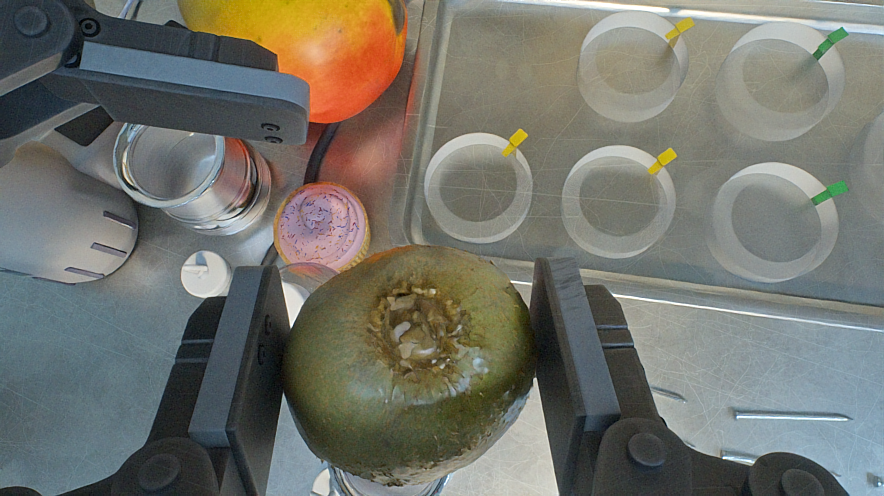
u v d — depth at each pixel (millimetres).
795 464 90
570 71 472
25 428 458
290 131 133
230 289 116
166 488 86
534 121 467
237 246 471
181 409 102
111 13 513
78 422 456
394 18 416
